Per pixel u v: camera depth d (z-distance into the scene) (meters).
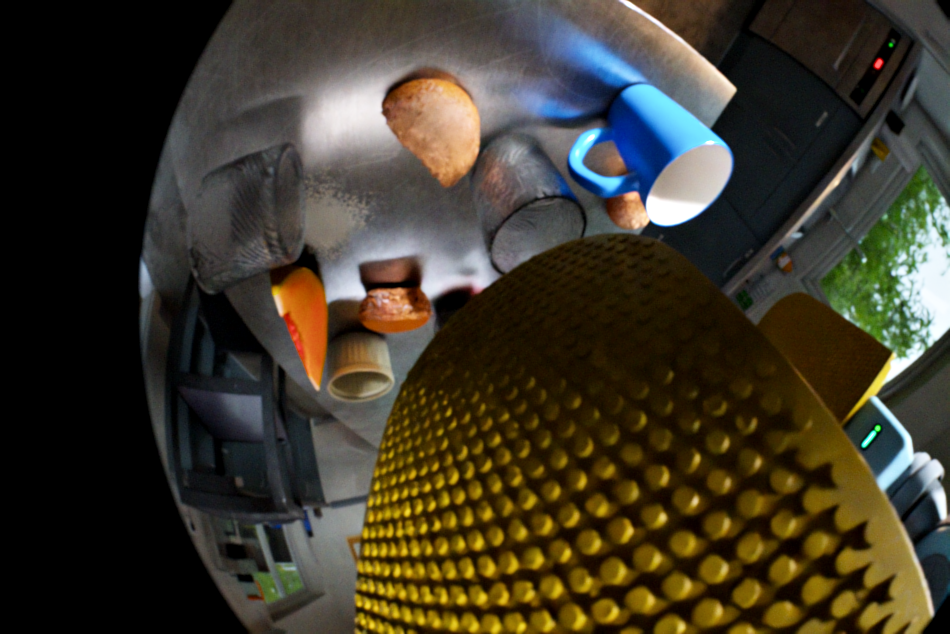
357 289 0.248
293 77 0.068
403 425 0.061
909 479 0.060
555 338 0.057
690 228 1.507
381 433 0.630
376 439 0.650
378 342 0.320
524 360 0.058
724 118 1.173
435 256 0.285
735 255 1.307
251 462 0.634
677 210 0.254
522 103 0.198
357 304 0.264
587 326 0.055
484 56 0.149
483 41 0.139
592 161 0.290
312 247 0.174
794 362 0.193
